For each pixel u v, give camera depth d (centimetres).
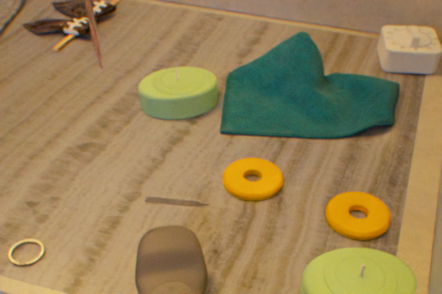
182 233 41.3
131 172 51.5
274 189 49.1
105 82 61.9
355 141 55.0
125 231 46.4
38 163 52.3
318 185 50.5
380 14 68.0
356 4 68.0
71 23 68.0
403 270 40.4
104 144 54.3
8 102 59.1
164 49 67.0
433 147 54.6
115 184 50.4
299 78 57.6
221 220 47.4
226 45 67.8
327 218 47.1
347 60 65.6
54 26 69.7
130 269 43.6
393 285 39.2
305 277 39.9
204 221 47.3
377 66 64.8
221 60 65.4
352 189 50.2
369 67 64.6
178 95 55.5
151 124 56.6
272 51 60.9
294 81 58.0
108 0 75.9
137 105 58.9
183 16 72.9
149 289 39.2
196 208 48.3
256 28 70.8
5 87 61.0
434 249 44.8
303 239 46.0
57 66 64.1
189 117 57.5
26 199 48.9
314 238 46.1
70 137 55.0
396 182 50.9
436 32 67.6
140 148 54.0
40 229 46.5
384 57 62.9
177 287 39.2
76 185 50.2
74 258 44.3
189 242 40.9
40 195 49.3
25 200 48.8
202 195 49.5
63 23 67.9
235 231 46.5
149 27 70.8
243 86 60.8
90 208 48.2
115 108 58.5
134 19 72.2
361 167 52.3
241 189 49.0
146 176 51.2
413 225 47.3
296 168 52.1
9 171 51.5
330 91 59.1
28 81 61.9
